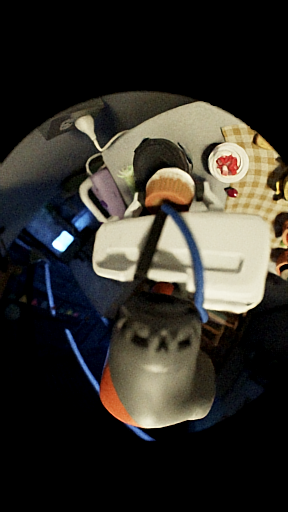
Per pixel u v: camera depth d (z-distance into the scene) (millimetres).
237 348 1740
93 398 1268
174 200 97
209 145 103
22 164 119
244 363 1441
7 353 765
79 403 986
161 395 53
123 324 82
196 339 72
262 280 55
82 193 299
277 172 60
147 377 58
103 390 73
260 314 1551
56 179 509
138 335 70
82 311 4999
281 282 782
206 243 77
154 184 95
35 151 117
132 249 111
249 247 61
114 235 121
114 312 3138
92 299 3208
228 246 69
